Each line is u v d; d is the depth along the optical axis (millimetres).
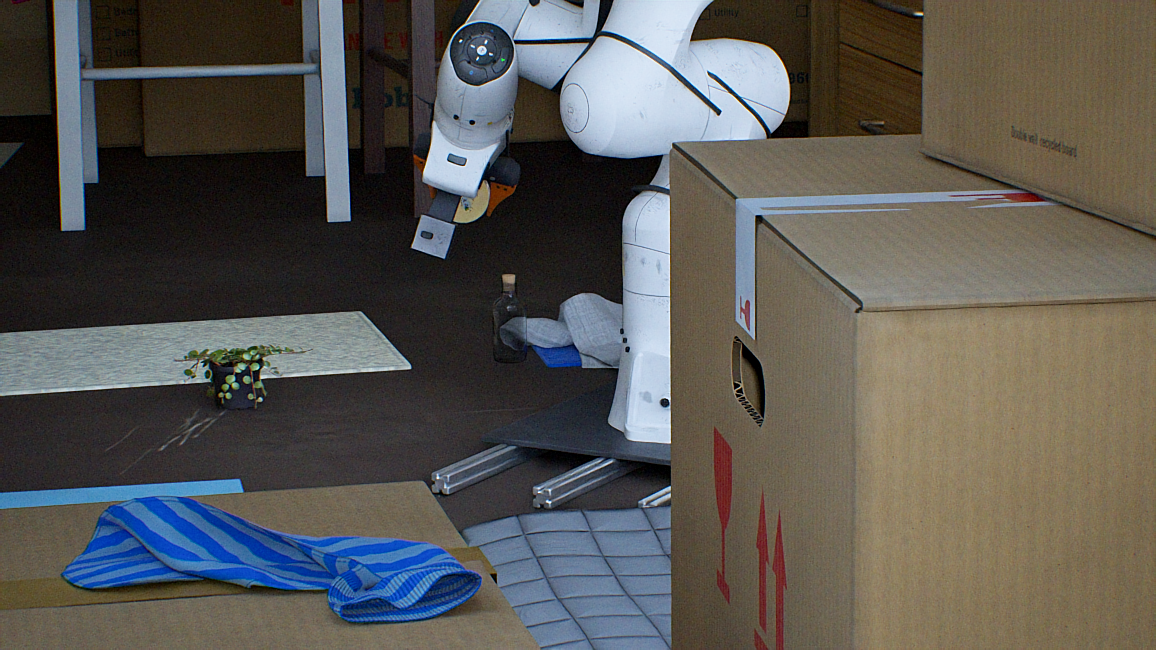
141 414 3198
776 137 5201
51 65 5315
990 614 1231
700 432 1571
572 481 2830
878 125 4171
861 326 1199
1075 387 1216
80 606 1397
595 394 3151
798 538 1322
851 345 1206
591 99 2872
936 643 1230
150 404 3244
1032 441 1219
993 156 1479
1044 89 1416
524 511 2796
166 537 1439
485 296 3821
